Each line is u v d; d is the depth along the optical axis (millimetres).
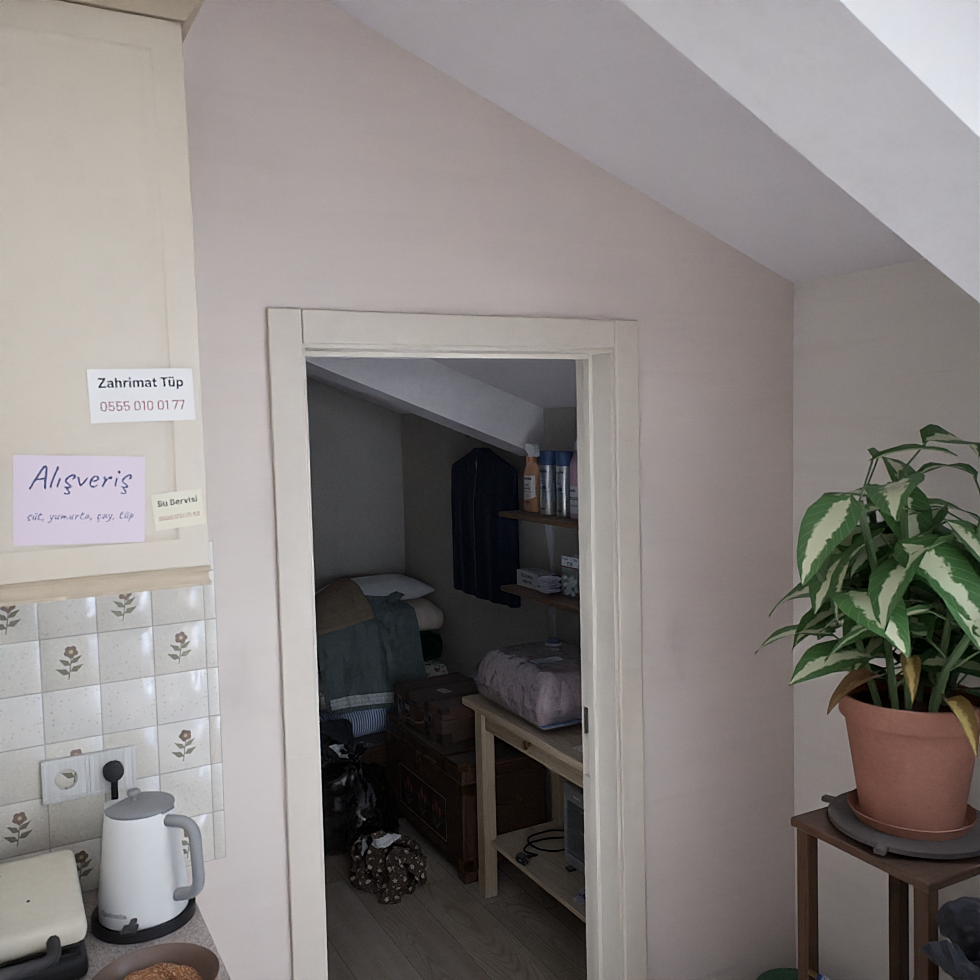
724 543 2574
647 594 2459
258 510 1962
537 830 3654
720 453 2550
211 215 1886
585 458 2460
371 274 2051
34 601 1498
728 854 2642
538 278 2250
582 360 2446
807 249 2412
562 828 3667
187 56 1849
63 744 1806
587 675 2532
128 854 1659
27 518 1471
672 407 2463
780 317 2625
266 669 1989
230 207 1902
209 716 1934
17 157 1440
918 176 1172
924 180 1175
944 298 2239
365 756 4351
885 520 1932
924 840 1894
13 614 1753
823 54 1034
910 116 1076
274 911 2028
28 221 1452
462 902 3562
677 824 2549
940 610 2014
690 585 2526
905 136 1111
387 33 2022
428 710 3978
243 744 1975
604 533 2424
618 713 2430
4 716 1756
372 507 5121
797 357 2643
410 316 2083
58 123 1464
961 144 1089
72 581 1521
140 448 1545
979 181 1139
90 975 1564
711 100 1898
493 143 2174
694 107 1940
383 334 2055
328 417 4975
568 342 2282
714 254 2501
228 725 1958
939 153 1117
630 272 2376
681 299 2457
